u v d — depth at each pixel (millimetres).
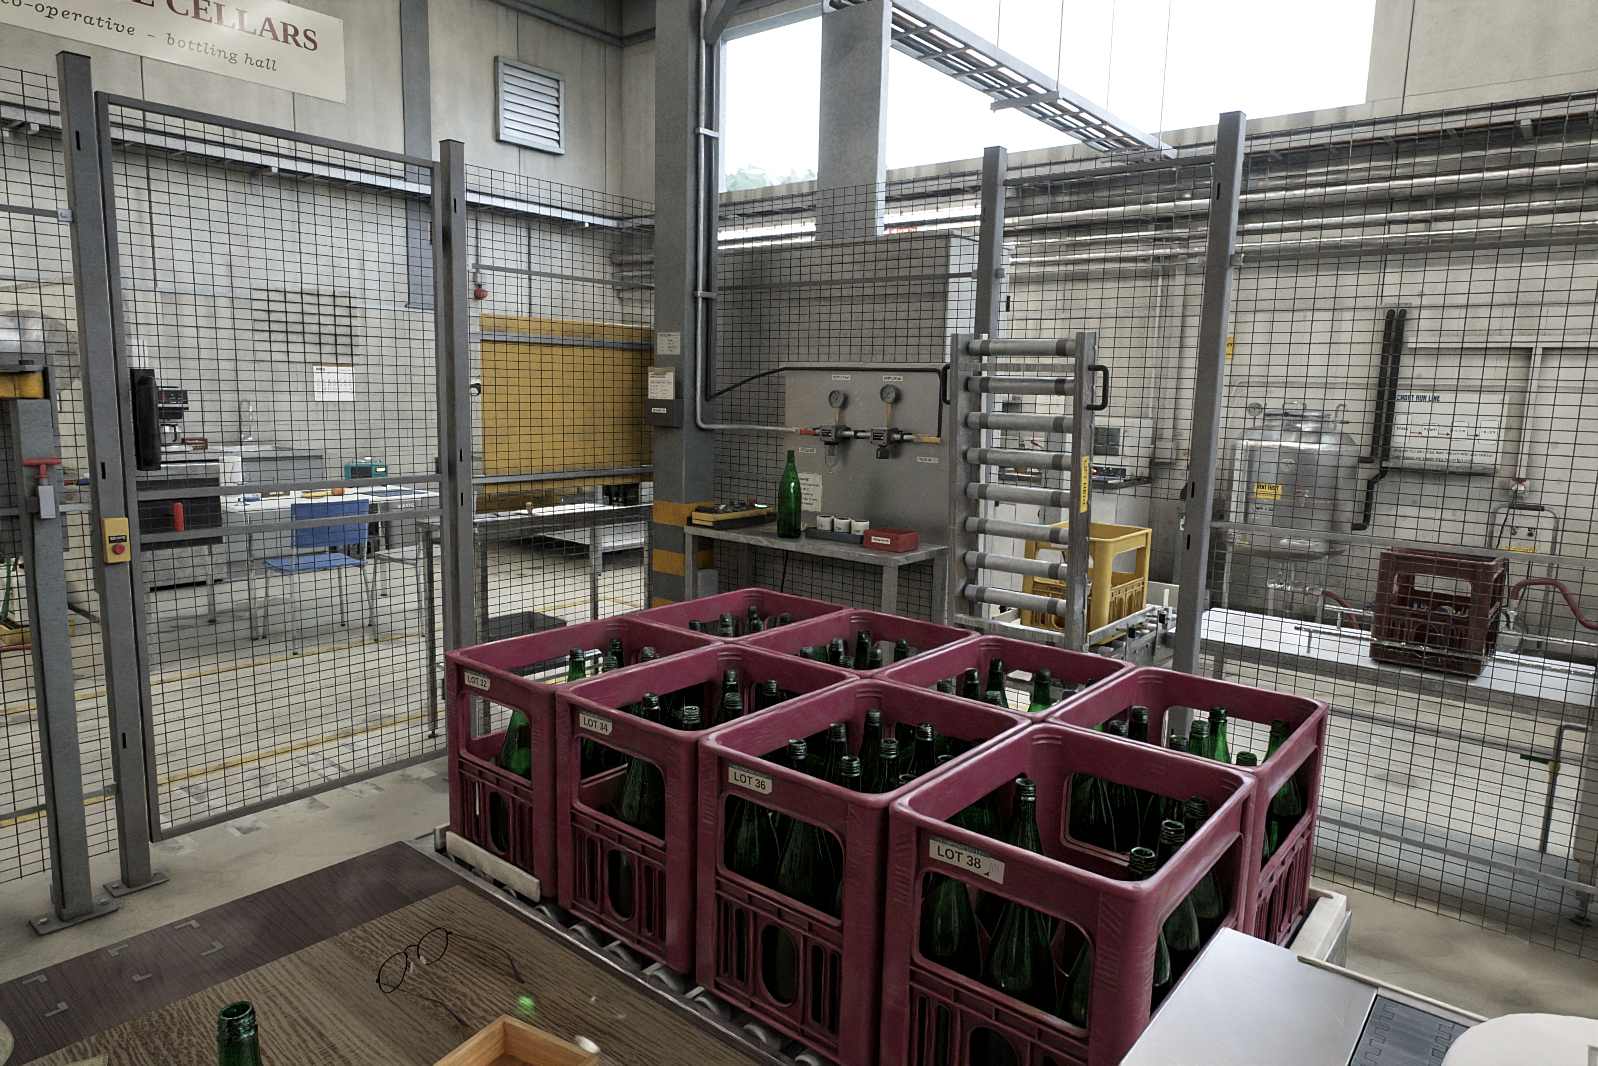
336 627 5772
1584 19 5145
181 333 7029
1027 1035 1035
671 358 3865
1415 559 3073
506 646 1784
